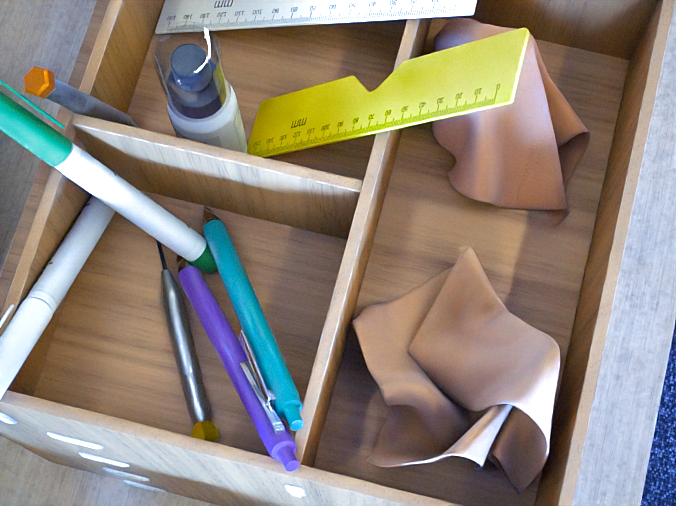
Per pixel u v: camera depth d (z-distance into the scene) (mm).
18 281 492
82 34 796
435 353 526
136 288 551
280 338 544
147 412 535
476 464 528
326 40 584
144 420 534
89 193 547
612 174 538
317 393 466
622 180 497
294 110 548
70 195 522
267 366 474
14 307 489
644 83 503
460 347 520
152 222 522
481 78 454
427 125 572
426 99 476
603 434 721
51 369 541
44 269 506
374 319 529
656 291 745
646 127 494
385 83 501
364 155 568
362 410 535
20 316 480
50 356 542
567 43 580
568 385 510
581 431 460
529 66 496
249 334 490
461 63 467
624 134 530
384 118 492
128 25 544
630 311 742
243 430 533
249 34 586
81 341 544
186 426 533
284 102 558
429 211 560
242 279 513
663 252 752
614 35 562
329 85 534
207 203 557
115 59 537
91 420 462
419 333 536
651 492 1432
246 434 532
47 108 781
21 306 486
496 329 500
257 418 464
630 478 714
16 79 787
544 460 472
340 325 486
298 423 456
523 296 549
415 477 527
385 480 526
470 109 452
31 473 717
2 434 611
